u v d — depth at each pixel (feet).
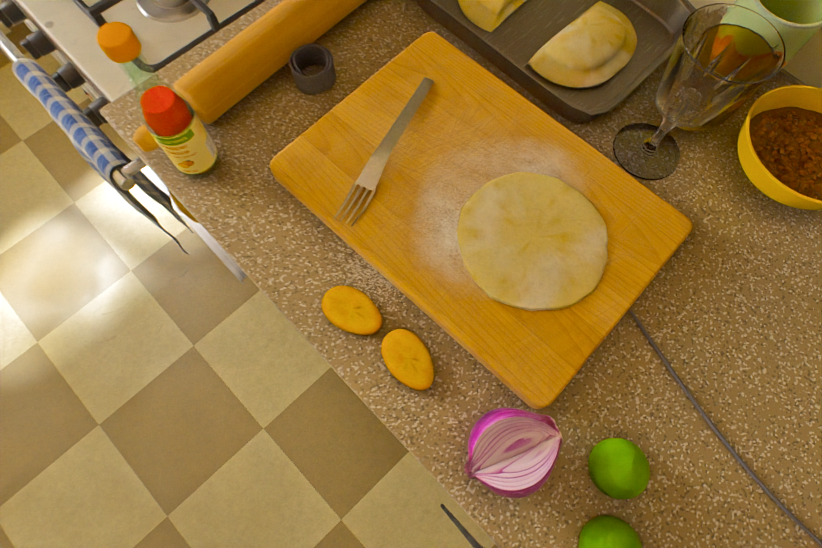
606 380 1.567
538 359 1.512
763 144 1.702
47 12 2.215
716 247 1.727
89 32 2.184
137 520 4.076
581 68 1.898
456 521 1.968
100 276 4.754
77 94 5.429
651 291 1.668
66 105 2.582
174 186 1.754
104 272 4.768
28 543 4.001
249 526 4.083
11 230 4.887
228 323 4.635
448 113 1.795
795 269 1.707
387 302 1.634
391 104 1.802
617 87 1.933
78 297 4.681
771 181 1.623
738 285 1.683
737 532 1.432
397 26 2.014
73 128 2.530
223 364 4.510
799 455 1.506
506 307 1.563
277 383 4.467
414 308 1.630
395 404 1.529
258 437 4.313
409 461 4.279
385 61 1.955
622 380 1.569
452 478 1.463
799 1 1.754
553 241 1.627
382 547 4.057
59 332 4.568
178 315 4.648
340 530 4.090
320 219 1.711
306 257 1.679
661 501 1.455
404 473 4.247
